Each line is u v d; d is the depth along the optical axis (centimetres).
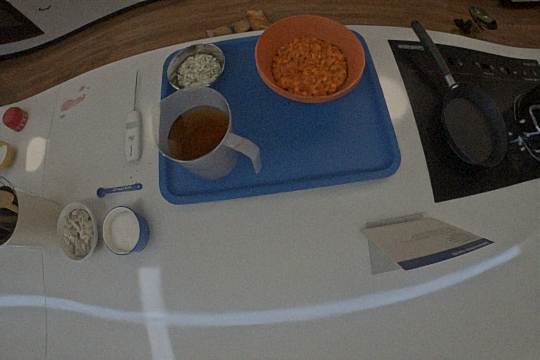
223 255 50.7
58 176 55.5
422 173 53.8
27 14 153.2
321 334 46.5
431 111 56.9
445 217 51.3
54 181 55.2
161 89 57.6
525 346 42.1
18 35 166.5
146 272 49.9
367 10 183.8
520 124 55.4
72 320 46.4
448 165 53.6
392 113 57.2
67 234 47.7
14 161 57.3
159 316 47.7
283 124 56.4
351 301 48.0
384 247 39.3
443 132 55.6
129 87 60.8
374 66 57.8
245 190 51.5
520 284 45.8
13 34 164.9
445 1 192.2
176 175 54.3
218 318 47.7
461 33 169.1
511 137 55.1
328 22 53.0
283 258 50.4
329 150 54.9
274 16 182.3
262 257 50.5
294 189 51.3
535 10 194.8
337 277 49.2
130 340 46.0
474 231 50.2
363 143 55.1
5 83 184.4
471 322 44.8
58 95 62.1
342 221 51.8
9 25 159.2
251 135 56.0
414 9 186.0
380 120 55.6
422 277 48.5
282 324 47.3
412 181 53.4
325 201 52.9
